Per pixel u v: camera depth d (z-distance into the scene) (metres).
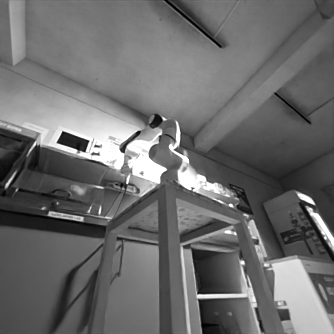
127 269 0.877
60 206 1.041
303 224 2.592
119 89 2.549
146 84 2.503
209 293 1.485
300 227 2.600
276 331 0.462
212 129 2.876
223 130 2.829
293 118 3.045
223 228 0.709
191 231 0.837
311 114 2.976
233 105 2.606
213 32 2.043
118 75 2.394
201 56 2.238
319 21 1.827
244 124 3.118
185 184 2.423
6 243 0.698
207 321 1.417
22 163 1.091
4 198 0.785
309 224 2.514
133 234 0.763
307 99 2.763
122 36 2.050
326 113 2.983
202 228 0.794
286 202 2.890
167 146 0.899
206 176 2.824
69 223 0.858
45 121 1.803
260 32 2.056
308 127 3.215
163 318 0.320
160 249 0.402
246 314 1.182
